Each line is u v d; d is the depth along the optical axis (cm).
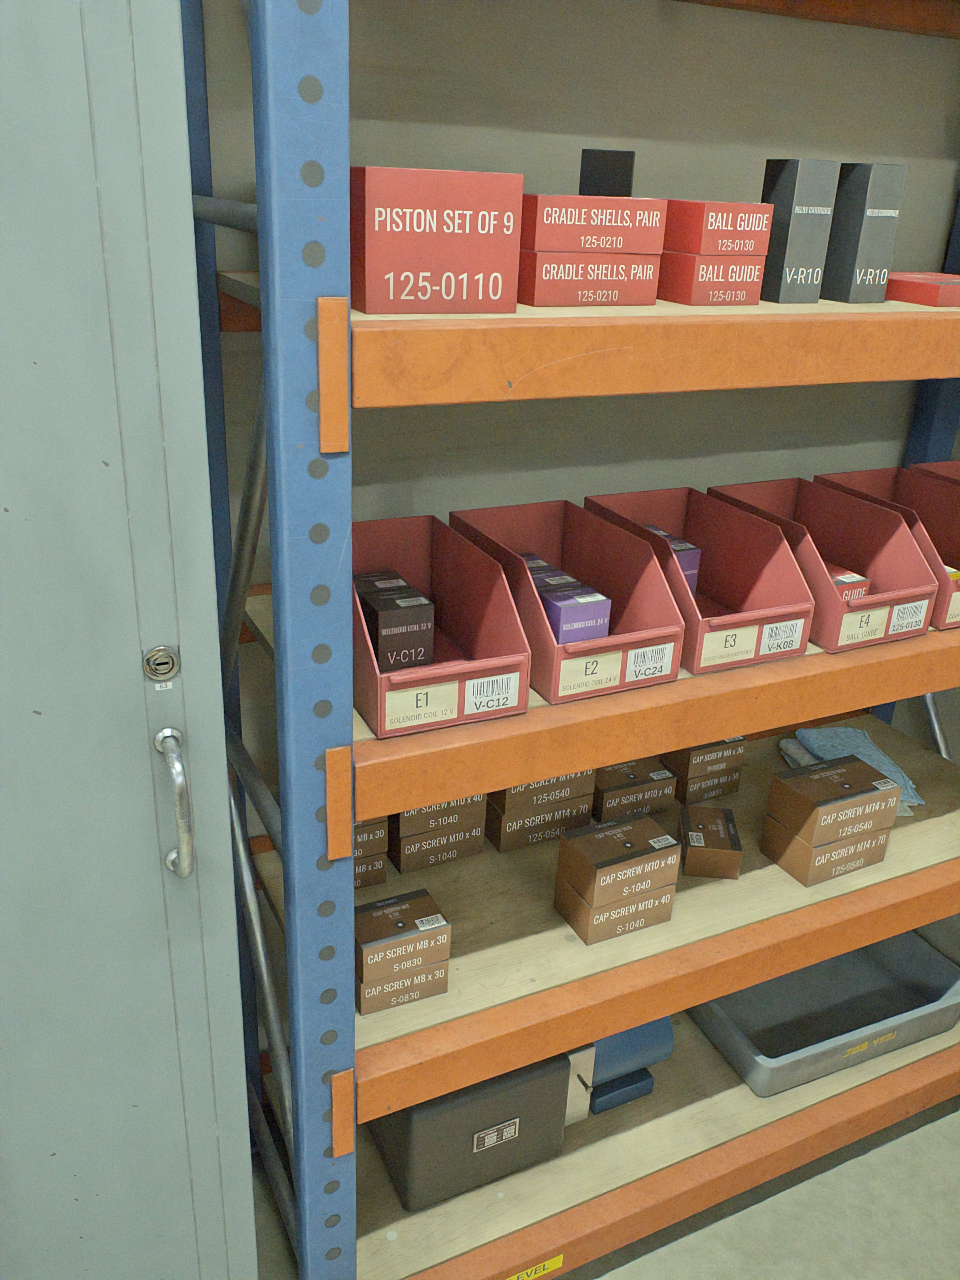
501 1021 112.4
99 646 76.0
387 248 80.4
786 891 135.3
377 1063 106.4
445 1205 134.5
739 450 155.7
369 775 90.7
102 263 66.7
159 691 79.3
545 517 121.3
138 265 67.7
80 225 65.3
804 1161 149.1
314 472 78.1
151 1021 90.4
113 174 65.1
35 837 79.3
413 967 112.4
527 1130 136.5
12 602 72.1
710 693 105.5
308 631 82.9
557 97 123.5
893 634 119.1
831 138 142.3
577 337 83.6
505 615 100.5
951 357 102.5
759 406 154.2
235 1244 105.1
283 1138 144.5
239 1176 101.8
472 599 107.1
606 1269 142.3
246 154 111.1
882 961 179.8
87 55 62.2
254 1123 142.7
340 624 83.9
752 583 120.9
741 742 153.2
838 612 113.5
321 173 70.4
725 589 125.5
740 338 90.6
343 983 98.4
